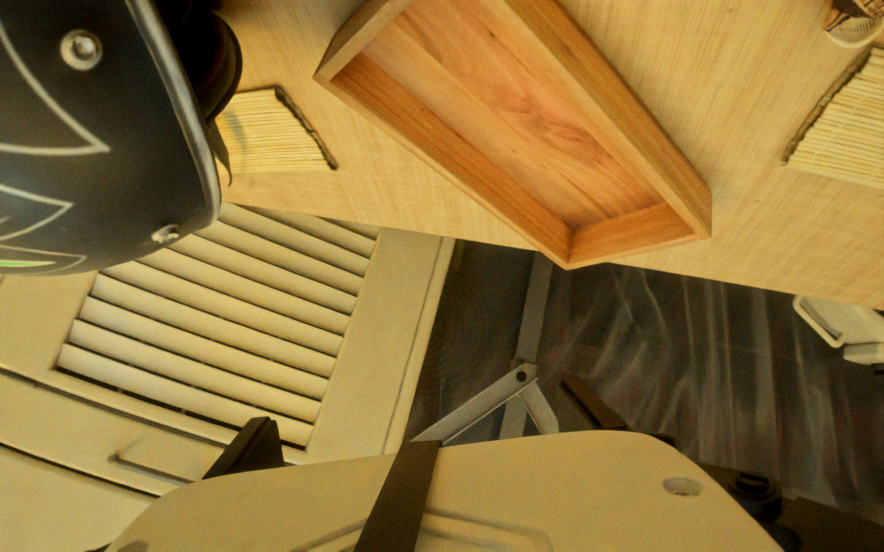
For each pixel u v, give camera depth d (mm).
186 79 192
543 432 1051
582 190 461
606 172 430
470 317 1903
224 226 724
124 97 179
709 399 2457
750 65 312
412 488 73
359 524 70
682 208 385
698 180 410
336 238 795
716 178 417
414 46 357
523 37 282
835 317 842
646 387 2517
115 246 224
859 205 395
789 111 335
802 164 359
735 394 2451
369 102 372
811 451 2293
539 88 365
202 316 680
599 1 302
